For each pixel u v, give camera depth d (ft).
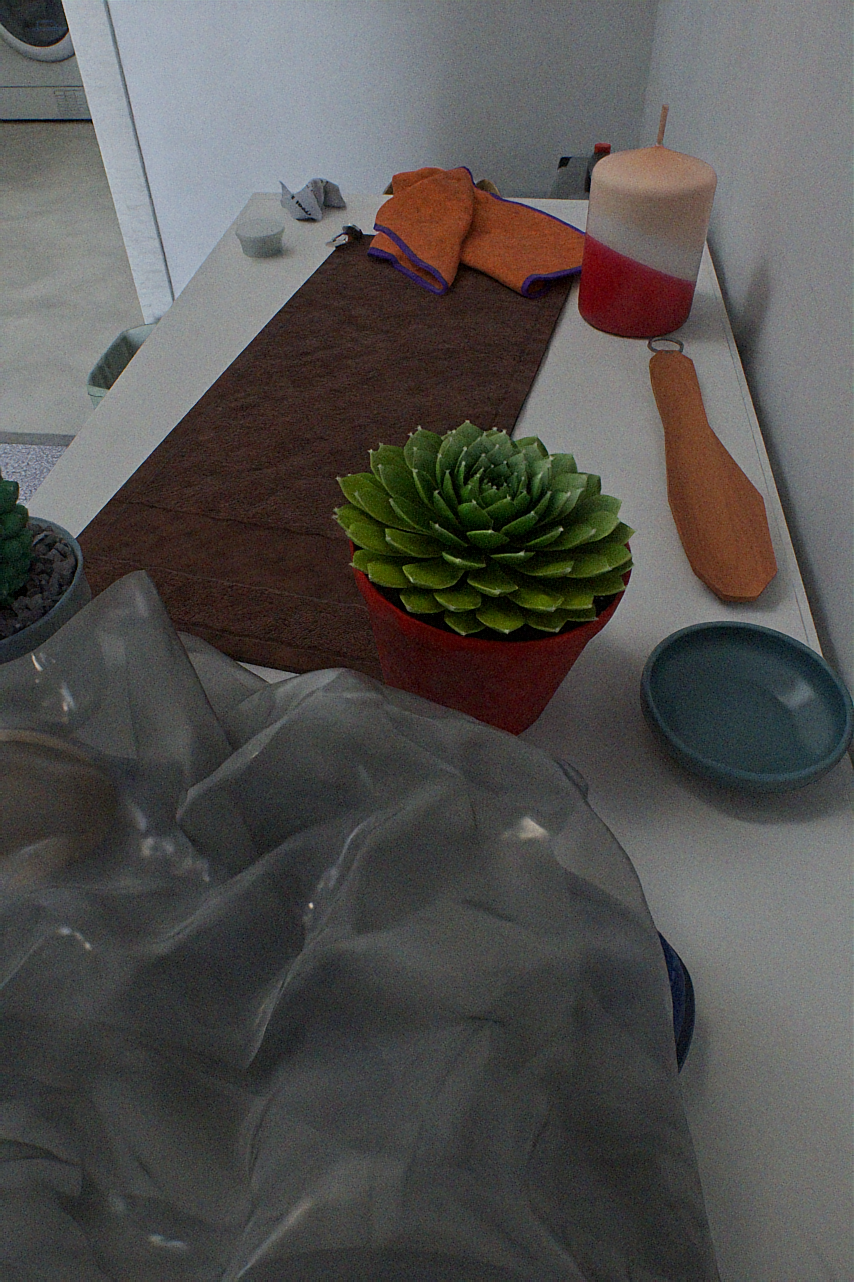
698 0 2.574
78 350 6.727
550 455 0.909
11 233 8.492
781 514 1.283
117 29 3.850
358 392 1.514
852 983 0.790
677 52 2.934
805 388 1.359
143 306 4.839
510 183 4.150
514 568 0.829
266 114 4.048
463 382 1.532
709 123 2.286
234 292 1.841
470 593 0.782
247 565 1.195
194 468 1.360
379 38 3.766
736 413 1.474
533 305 1.742
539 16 3.636
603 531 0.828
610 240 1.555
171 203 4.409
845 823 0.909
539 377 1.567
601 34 3.657
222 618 1.122
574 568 0.805
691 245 1.548
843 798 0.931
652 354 1.622
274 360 1.600
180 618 1.124
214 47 3.863
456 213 1.951
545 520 0.812
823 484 1.250
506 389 1.513
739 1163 0.690
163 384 1.573
